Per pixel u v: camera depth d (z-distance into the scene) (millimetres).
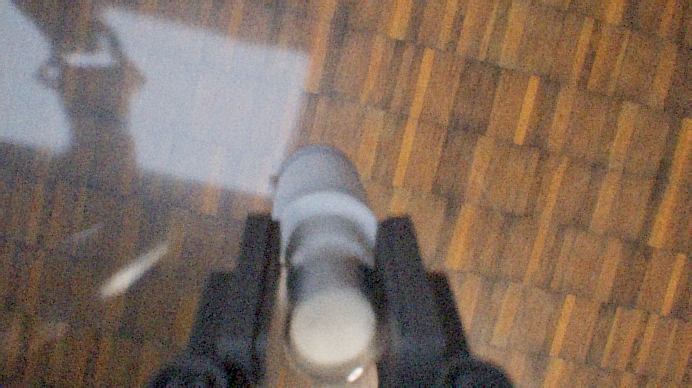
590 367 397
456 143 372
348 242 114
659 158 382
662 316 396
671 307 396
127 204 362
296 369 382
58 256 363
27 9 344
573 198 381
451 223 378
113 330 371
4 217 358
